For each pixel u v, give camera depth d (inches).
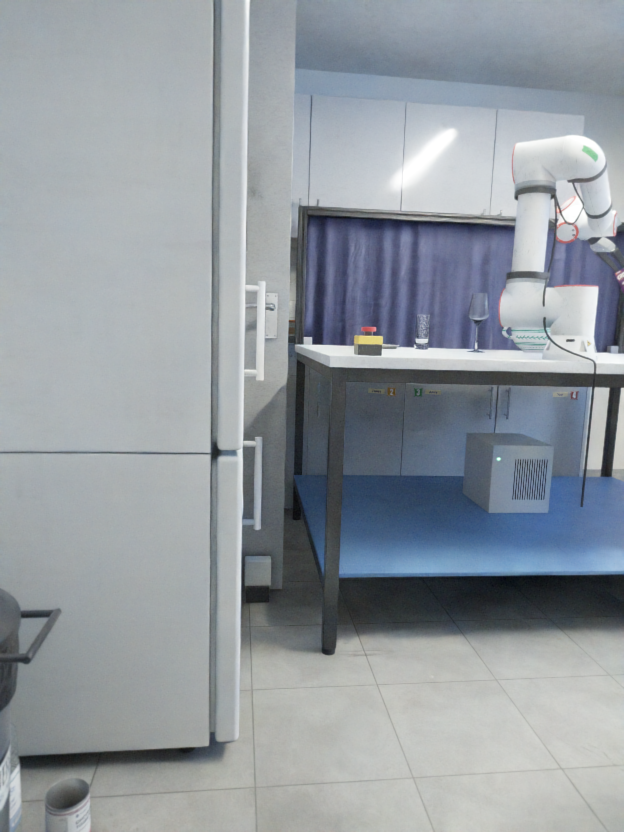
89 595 46.90
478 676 64.01
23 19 40.51
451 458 122.92
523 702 59.66
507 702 59.58
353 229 110.84
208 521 47.14
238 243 44.30
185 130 42.73
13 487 45.00
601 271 116.37
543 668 65.95
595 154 64.60
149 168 42.82
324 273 111.23
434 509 93.88
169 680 48.71
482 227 113.38
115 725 48.74
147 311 44.25
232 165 43.44
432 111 122.46
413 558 72.94
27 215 42.34
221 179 43.59
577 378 65.33
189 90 42.37
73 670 47.64
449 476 116.39
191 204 43.51
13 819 39.29
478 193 126.02
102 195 42.72
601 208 72.68
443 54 121.70
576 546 78.95
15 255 42.63
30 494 45.22
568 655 68.83
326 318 112.34
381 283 112.73
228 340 45.25
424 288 113.78
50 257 42.92
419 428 121.17
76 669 47.66
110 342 44.27
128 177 42.74
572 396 124.00
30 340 43.60
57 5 40.62
